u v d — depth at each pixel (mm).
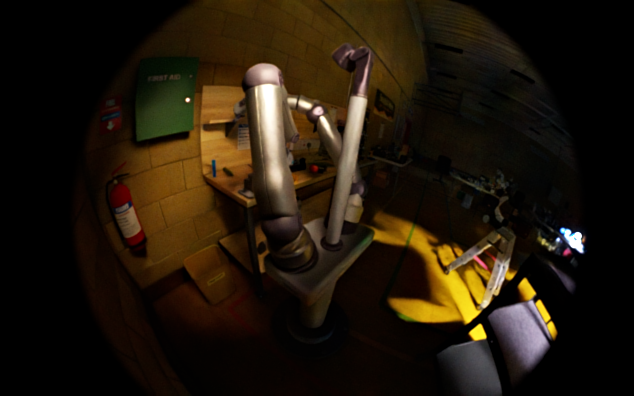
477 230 2858
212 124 941
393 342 1021
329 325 1001
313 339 913
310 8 899
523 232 2874
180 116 646
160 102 503
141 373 186
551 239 1965
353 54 358
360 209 762
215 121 823
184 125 693
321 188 2599
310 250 535
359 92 408
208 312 995
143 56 297
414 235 2374
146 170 676
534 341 297
